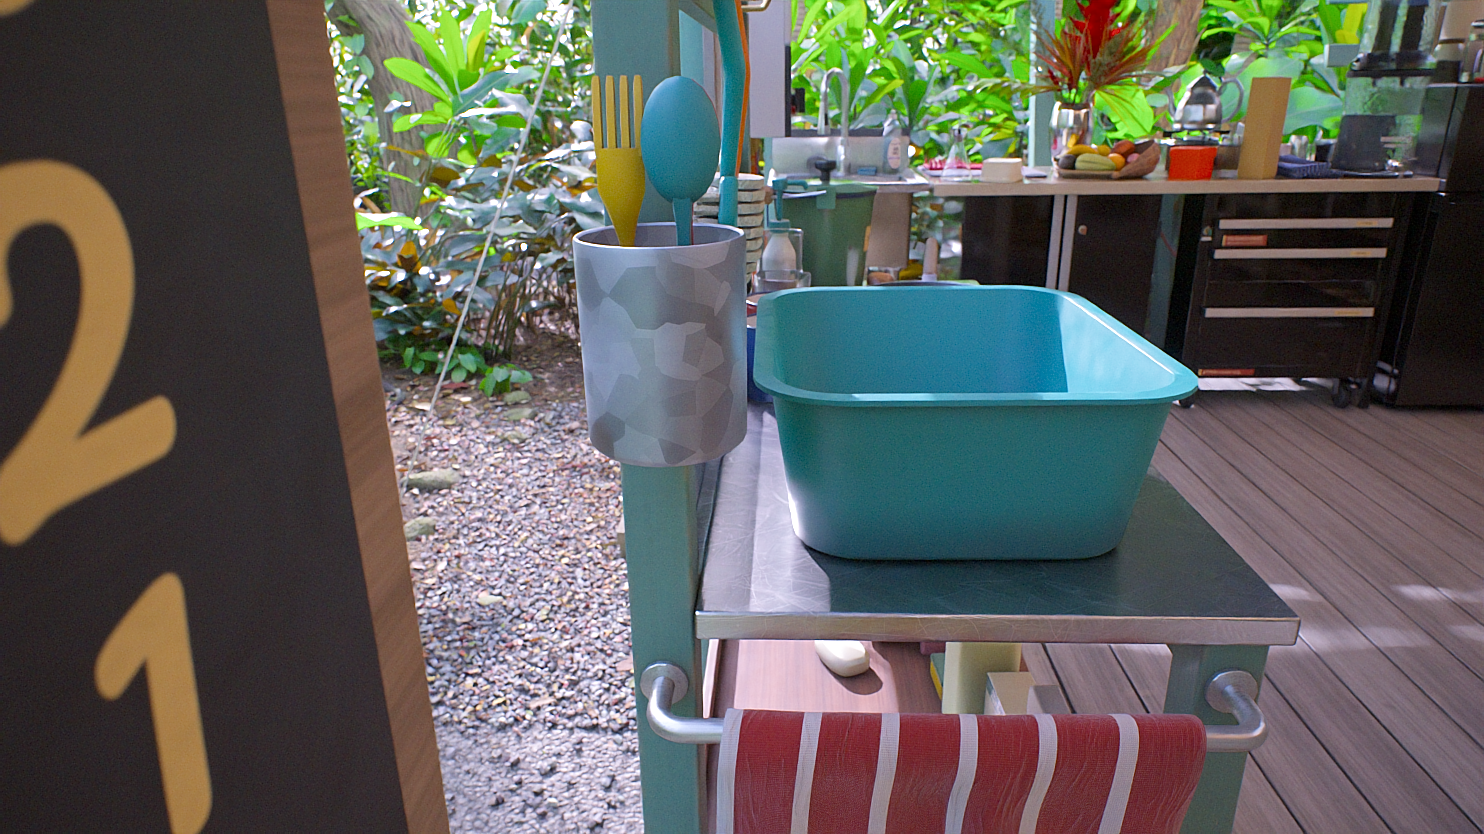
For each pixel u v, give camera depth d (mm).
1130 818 590
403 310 4928
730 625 623
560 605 2620
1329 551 2489
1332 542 2537
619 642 2454
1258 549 2506
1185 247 3461
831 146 3794
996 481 647
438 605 2636
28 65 88
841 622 619
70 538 94
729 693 1192
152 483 106
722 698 1182
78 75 95
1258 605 619
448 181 5259
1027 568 671
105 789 98
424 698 186
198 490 114
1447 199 3210
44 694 90
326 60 146
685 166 458
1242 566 669
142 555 104
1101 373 783
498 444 3841
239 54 122
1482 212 3220
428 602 2654
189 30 112
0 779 85
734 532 732
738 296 484
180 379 111
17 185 87
